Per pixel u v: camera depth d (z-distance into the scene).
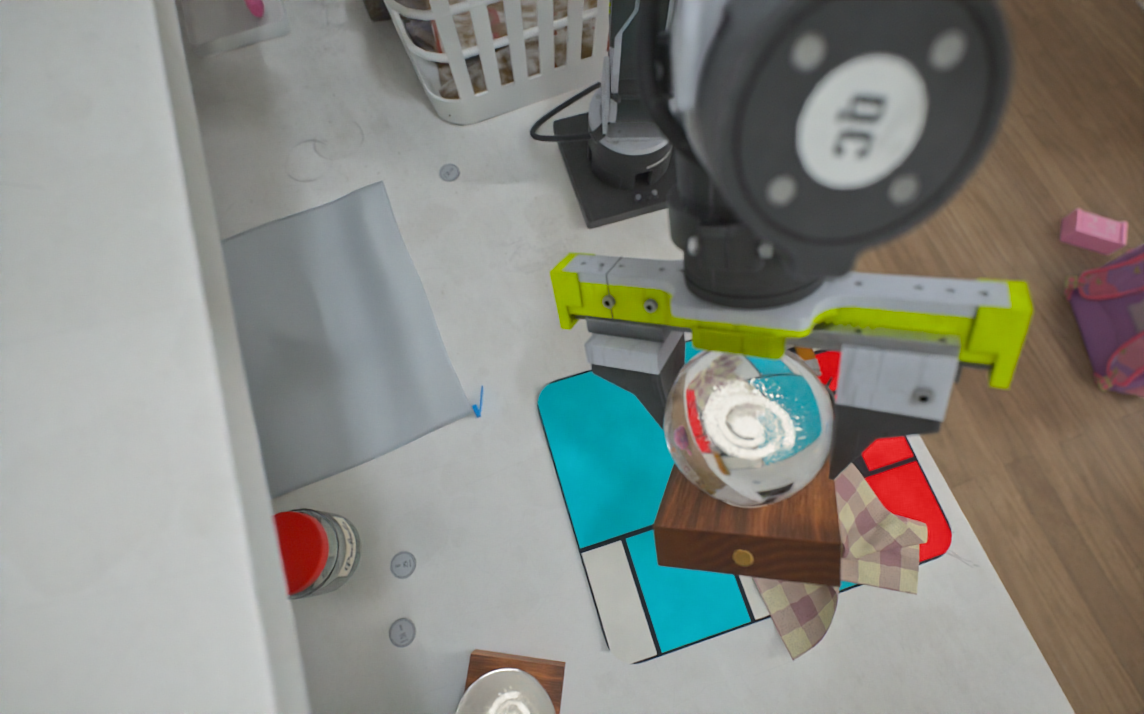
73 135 0.217
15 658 0.161
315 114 0.700
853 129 0.125
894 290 0.214
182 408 0.184
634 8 0.441
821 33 0.115
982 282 0.209
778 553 0.256
